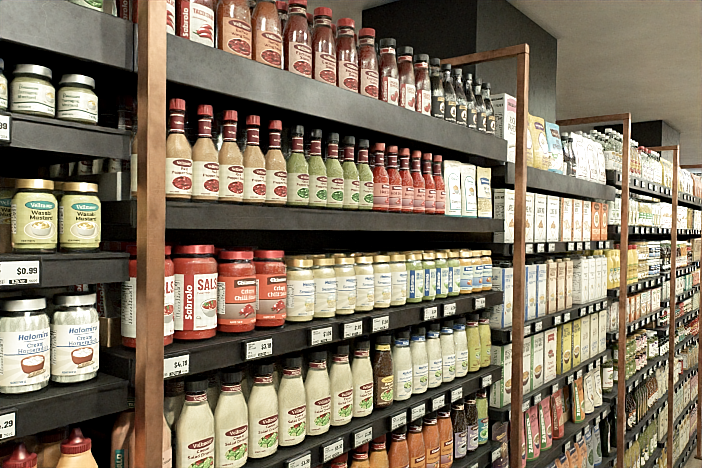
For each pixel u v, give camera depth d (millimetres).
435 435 1559
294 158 1134
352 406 1282
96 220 806
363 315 1281
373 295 1323
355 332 1226
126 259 824
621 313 2823
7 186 784
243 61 976
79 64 875
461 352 1672
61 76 789
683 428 4676
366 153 1312
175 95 1069
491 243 1872
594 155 2692
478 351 1749
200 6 936
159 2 785
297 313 1141
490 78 2191
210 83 924
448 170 1631
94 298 815
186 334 944
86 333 797
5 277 691
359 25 2592
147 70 776
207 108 963
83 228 791
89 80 800
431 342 1558
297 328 1104
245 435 1031
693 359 5077
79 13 758
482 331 1800
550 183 2139
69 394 761
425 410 1481
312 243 1754
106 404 805
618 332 2929
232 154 997
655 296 3736
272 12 1062
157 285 791
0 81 711
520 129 1794
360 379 1301
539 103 2588
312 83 1112
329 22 1194
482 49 2133
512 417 1814
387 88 1360
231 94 958
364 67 1294
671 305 3840
